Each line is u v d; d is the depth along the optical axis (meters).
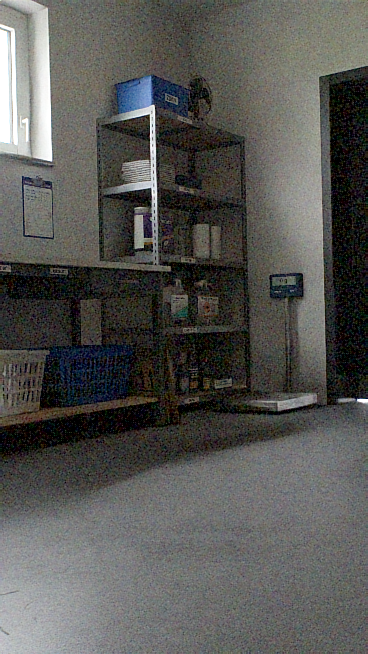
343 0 4.717
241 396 4.697
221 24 5.246
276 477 2.649
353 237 5.012
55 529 2.047
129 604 1.489
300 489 2.454
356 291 5.028
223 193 5.262
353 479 2.585
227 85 5.227
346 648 1.267
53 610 1.467
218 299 5.303
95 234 4.568
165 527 2.040
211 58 5.300
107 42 4.687
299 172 4.917
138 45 4.937
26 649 1.294
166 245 4.678
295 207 4.939
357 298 5.024
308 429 3.775
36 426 4.138
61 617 1.431
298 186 4.923
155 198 4.329
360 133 4.990
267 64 5.040
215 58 5.280
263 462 2.933
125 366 3.947
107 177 4.666
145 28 5.000
